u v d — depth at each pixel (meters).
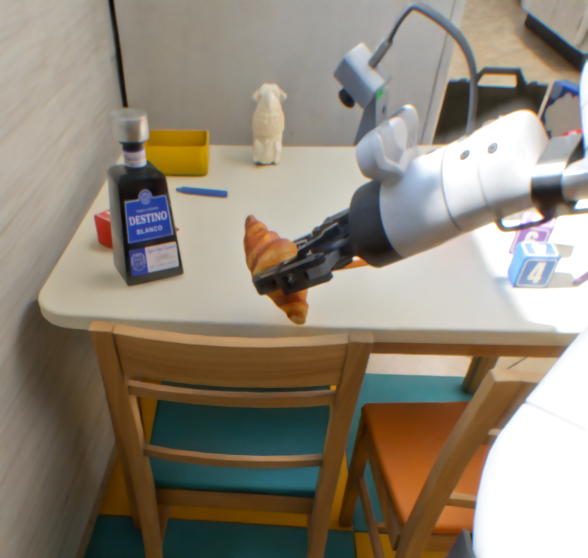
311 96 1.163
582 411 0.142
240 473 0.775
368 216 0.501
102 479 1.170
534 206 0.442
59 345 0.901
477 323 0.660
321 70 1.134
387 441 0.818
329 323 0.667
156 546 0.825
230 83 1.160
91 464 1.093
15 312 0.748
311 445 0.813
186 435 0.830
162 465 0.787
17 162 0.745
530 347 0.733
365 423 0.860
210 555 1.028
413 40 1.095
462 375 1.407
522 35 3.804
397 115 0.485
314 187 0.951
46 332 0.849
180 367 0.546
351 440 1.241
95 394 1.094
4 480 0.741
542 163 0.417
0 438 0.723
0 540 0.742
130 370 0.566
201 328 0.680
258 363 0.530
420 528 0.662
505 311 0.676
